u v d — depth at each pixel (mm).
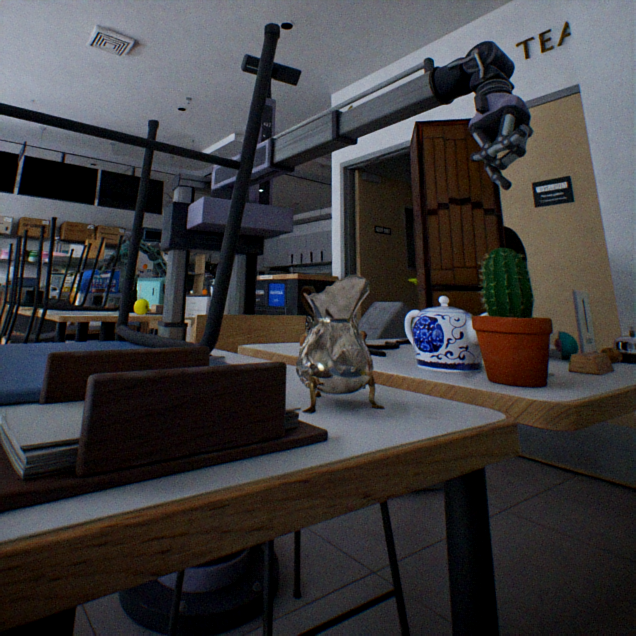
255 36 3600
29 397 359
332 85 4372
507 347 508
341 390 365
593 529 1729
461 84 861
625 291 1298
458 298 772
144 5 3258
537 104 2813
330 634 1141
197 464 229
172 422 226
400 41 3611
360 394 434
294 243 9552
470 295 769
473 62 820
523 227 2754
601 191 1393
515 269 538
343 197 4123
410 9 3218
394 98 983
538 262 2647
